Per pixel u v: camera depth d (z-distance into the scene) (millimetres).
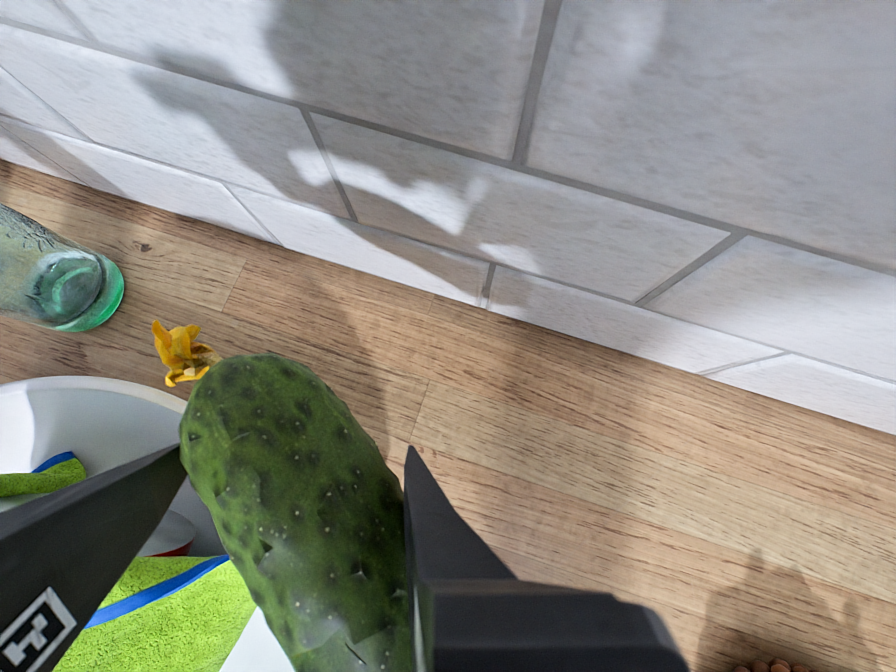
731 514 252
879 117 82
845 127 86
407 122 127
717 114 92
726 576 243
